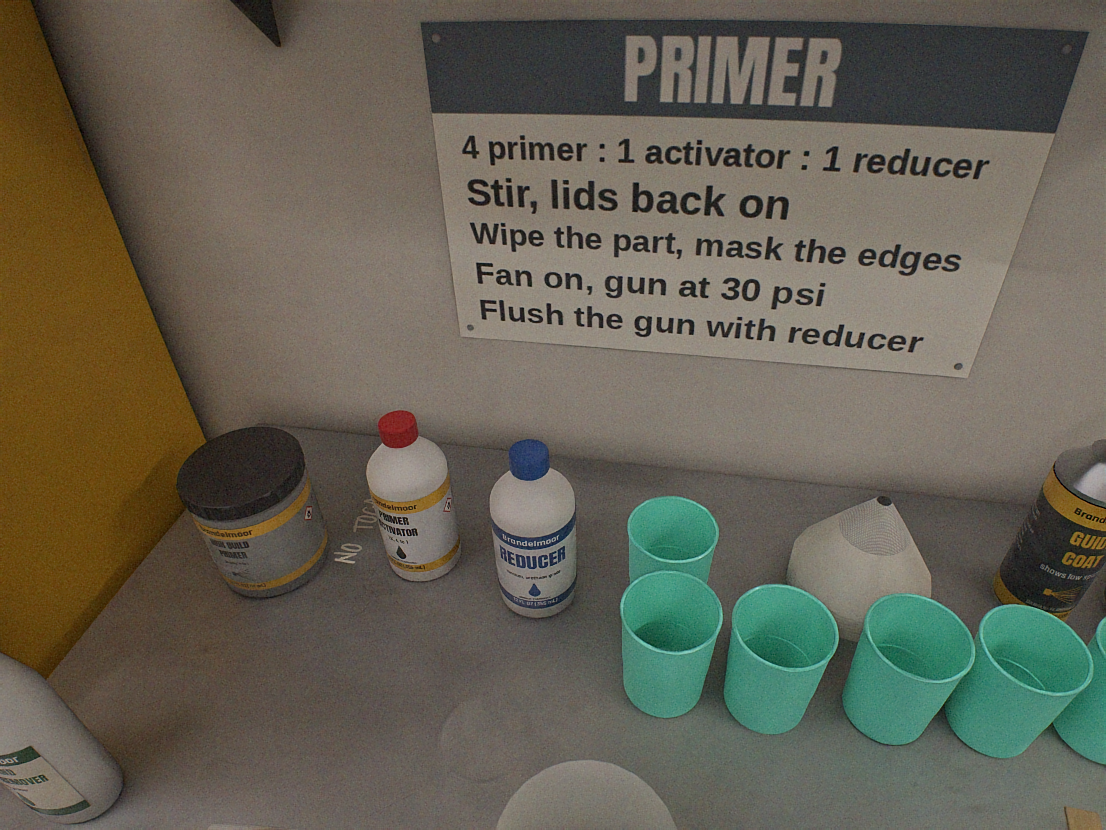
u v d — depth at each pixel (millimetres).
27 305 637
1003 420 667
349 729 552
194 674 596
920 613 520
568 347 723
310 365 812
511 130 598
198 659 608
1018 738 485
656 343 696
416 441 607
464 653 605
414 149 628
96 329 721
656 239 630
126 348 765
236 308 783
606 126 580
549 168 611
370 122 621
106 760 499
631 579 608
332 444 842
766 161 569
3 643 639
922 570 595
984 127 518
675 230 622
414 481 597
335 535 723
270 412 874
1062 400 640
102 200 710
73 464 707
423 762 529
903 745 522
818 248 604
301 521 641
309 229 701
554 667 591
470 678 586
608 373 732
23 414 644
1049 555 554
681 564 555
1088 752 497
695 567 562
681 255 635
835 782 503
